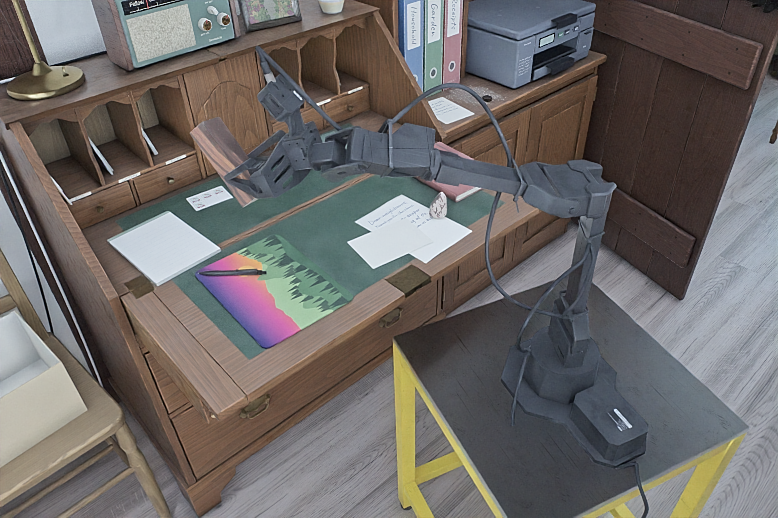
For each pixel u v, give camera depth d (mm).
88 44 1395
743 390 1908
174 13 1303
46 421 1279
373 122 1733
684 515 1228
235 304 1146
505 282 2343
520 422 1070
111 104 1418
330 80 1683
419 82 1807
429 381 1148
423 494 1663
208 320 1118
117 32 1238
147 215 1392
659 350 1193
